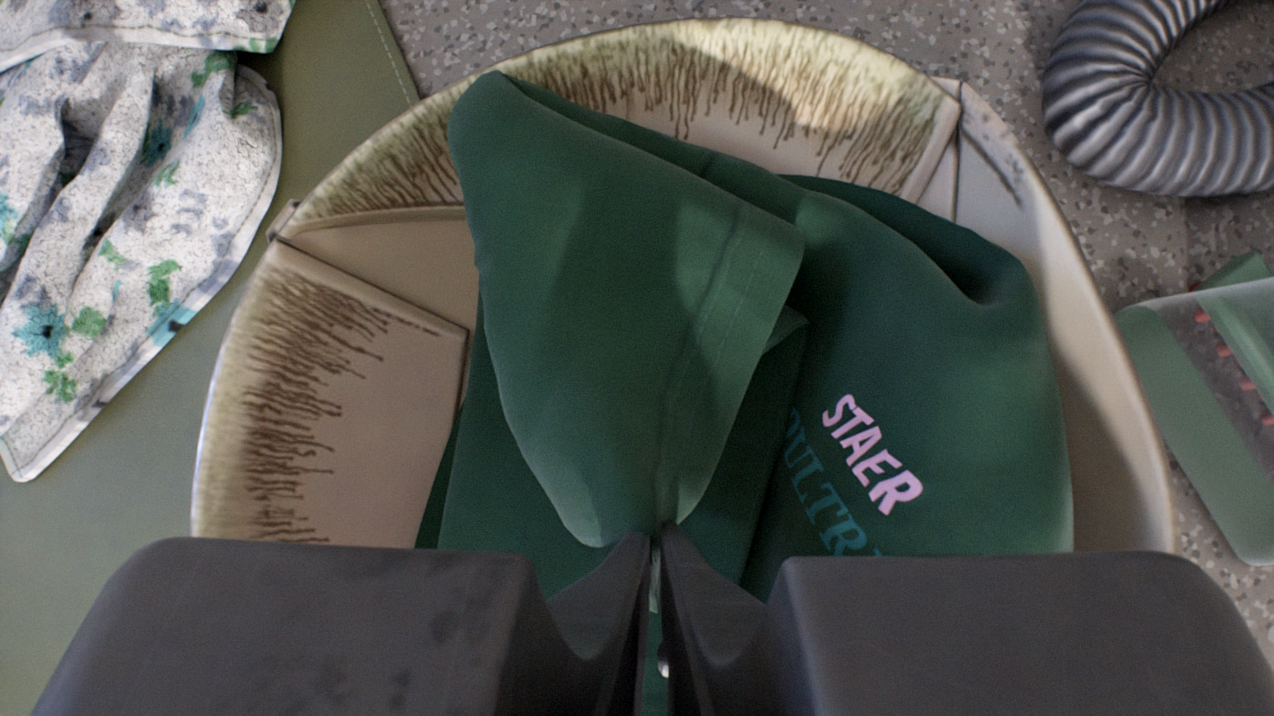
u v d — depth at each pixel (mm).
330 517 185
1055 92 195
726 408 161
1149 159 184
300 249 175
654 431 143
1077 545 157
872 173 178
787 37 168
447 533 180
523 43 240
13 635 239
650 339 157
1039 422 132
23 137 216
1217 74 208
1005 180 160
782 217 177
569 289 150
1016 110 216
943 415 142
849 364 168
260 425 172
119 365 239
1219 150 178
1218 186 185
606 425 137
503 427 187
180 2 217
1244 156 178
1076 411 158
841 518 153
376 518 194
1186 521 196
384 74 242
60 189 240
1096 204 210
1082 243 209
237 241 236
